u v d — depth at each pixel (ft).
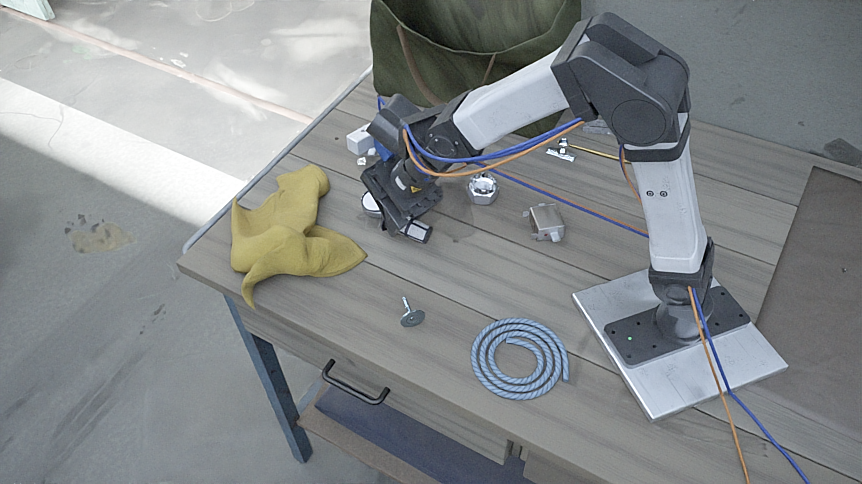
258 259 3.148
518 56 3.493
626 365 2.852
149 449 5.463
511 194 3.658
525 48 3.442
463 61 3.906
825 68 3.497
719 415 2.766
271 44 9.439
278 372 4.334
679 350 2.898
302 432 5.053
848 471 2.598
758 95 3.783
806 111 3.705
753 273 3.254
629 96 2.096
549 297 3.189
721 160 3.799
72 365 6.012
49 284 6.641
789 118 3.783
